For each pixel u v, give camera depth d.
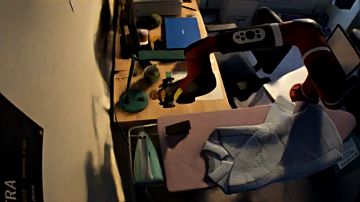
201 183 0.868
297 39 0.669
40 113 0.399
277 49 1.388
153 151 0.896
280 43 0.709
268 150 0.945
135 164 0.862
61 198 0.405
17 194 0.246
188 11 1.672
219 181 0.869
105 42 1.209
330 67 0.586
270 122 1.022
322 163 0.885
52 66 0.481
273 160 0.915
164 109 1.204
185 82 0.810
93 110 0.845
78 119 0.647
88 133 0.733
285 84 1.311
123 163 1.395
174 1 1.516
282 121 1.002
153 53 0.894
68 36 0.600
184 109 1.210
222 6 2.574
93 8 0.917
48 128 0.427
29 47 0.364
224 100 1.254
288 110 1.065
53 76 0.485
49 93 0.455
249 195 1.617
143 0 1.471
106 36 1.245
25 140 0.319
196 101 1.241
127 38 1.461
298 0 2.737
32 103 0.369
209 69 0.779
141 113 1.183
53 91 0.479
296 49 2.567
